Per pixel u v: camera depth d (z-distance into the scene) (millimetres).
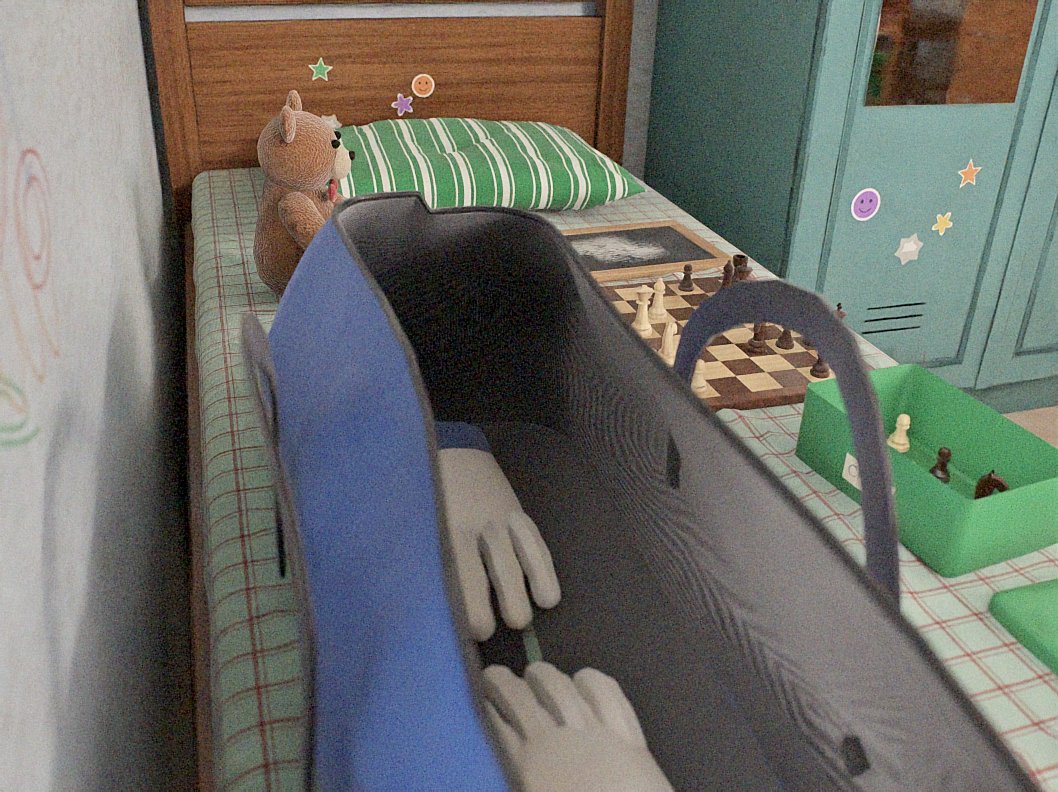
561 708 574
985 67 1469
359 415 576
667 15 1823
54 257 564
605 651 671
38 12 596
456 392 955
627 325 574
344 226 828
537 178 1441
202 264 1313
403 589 420
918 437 936
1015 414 1921
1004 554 770
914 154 1509
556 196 1453
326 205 1150
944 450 858
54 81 633
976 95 1487
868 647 470
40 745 391
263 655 664
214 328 1125
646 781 526
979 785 410
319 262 749
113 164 948
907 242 1576
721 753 595
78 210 680
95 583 570
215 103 1654
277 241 1129
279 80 1668
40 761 387
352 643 476
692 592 700
